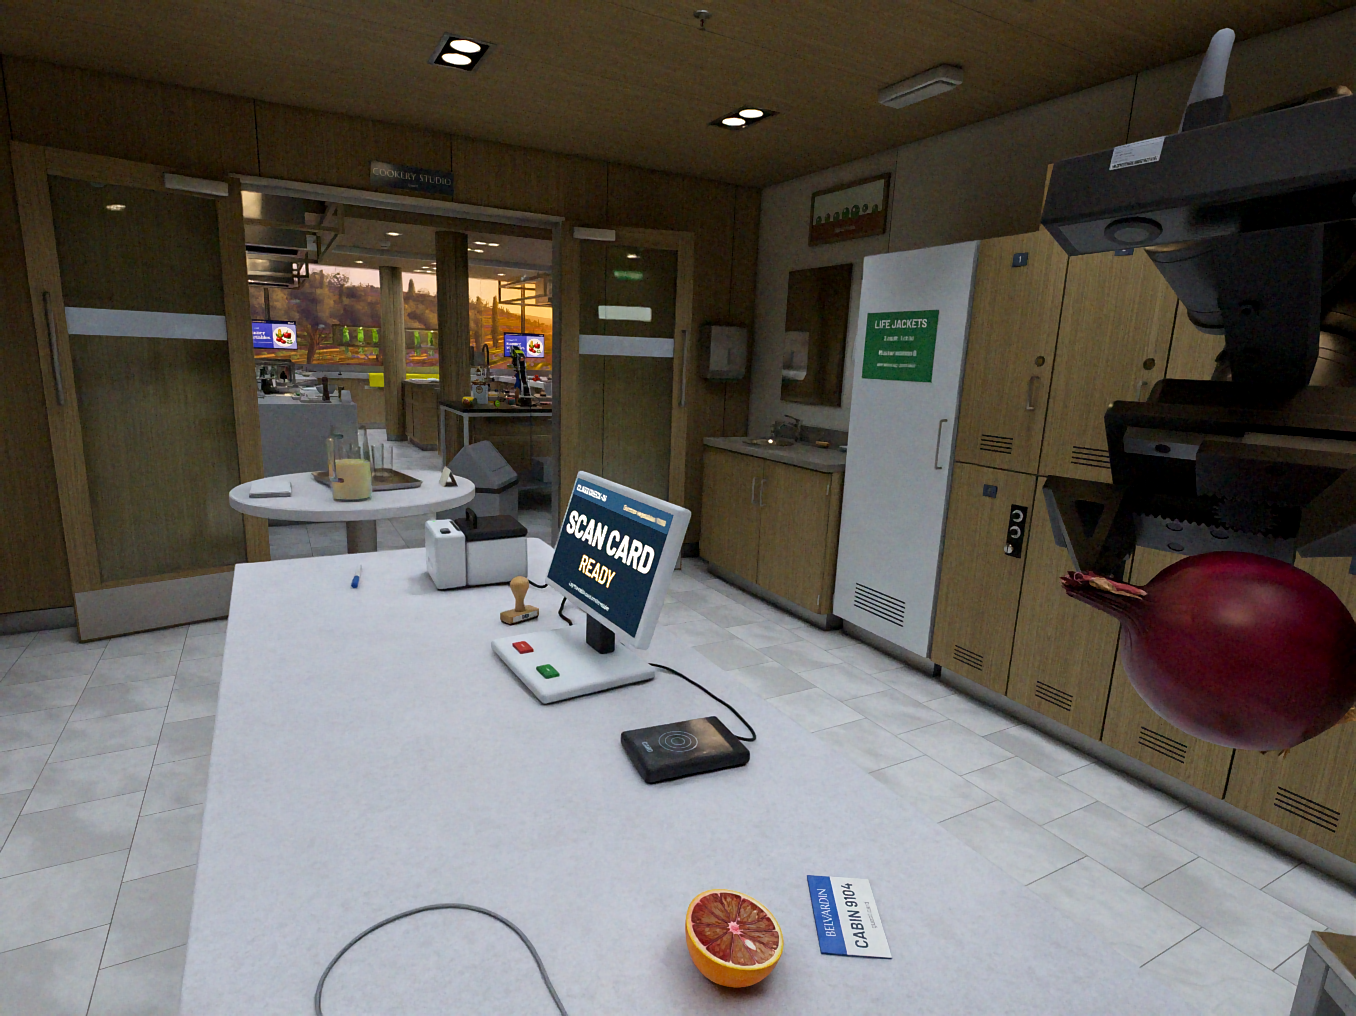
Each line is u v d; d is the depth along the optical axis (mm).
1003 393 2774
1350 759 1936
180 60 2952
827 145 3766
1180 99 2597
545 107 3349
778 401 4764
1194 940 1796
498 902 596
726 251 4736
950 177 3474
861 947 561
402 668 1023
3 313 3118
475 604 1291
